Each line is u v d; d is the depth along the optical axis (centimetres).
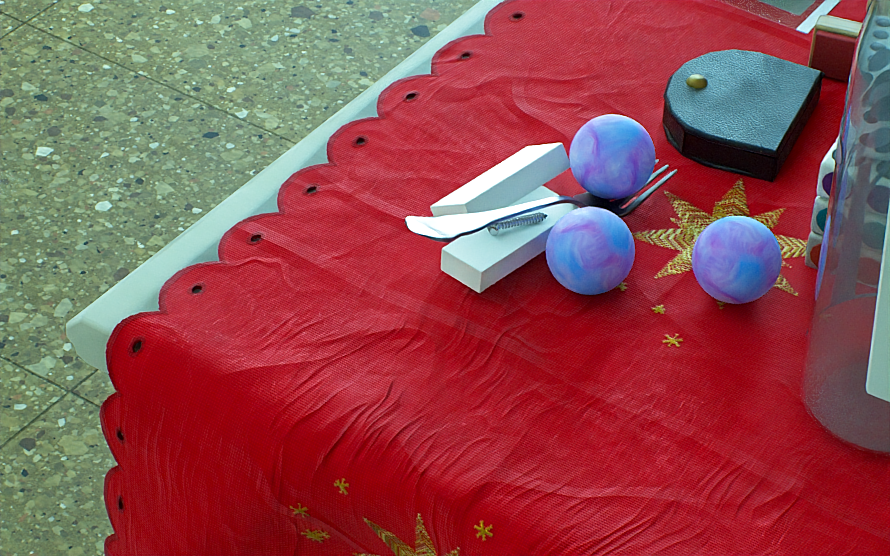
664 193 111.9
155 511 104.9
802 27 122.3
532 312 105.3
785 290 107.1
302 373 101.5
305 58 259.5
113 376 103.1
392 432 99.1
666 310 105.8
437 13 266.8
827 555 95.2
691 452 99.2
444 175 112.2
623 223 105.1
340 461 98.6
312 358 102.4
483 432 99.6
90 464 212.7
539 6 122.8
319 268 106.9
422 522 97.7
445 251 105.4
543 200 106.1
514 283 106.7
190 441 101.9
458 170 112.6
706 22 122.4
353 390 101.0
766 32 122.0
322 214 109.6
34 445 214.2
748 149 112.1
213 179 243.4
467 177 112.2
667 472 98.3
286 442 99.5
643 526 95.9
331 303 105.2
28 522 207.3
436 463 97.8
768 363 103.5
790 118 113.7
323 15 265.6
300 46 261.1
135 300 105.2
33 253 233.7
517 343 103.8
